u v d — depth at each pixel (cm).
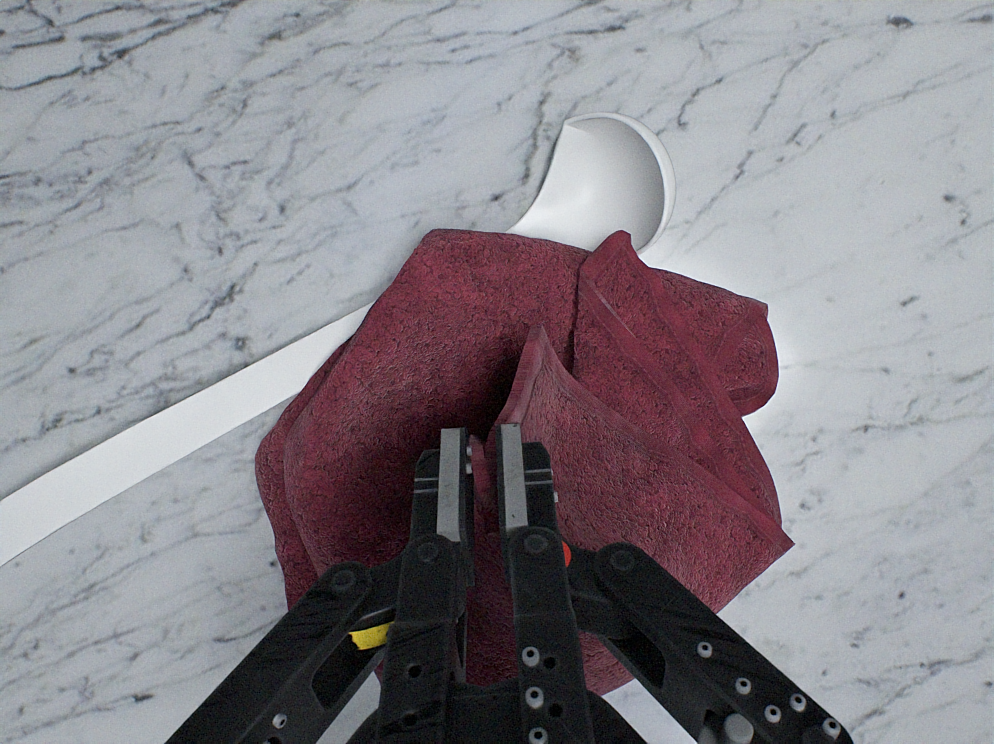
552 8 29.6
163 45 29.8
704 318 27.9
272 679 14.2
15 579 30.0
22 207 30.0
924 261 29.4
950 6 29.4
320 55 29.8
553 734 12.4
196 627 29.9
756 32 29.5
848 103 29.4
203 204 29.9
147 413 29.9
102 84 29.9
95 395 30.0
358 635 15.9
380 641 16.3
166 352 29.9
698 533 25.8
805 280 29.5
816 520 29.5
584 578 15.9
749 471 28.2
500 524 16.8
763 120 29.5
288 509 28.2
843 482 29.5
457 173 29.7
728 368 28.3
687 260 29.6
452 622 14.8
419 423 27.7
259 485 28.5
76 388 30.0
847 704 29.5
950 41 29.4
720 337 27.9
